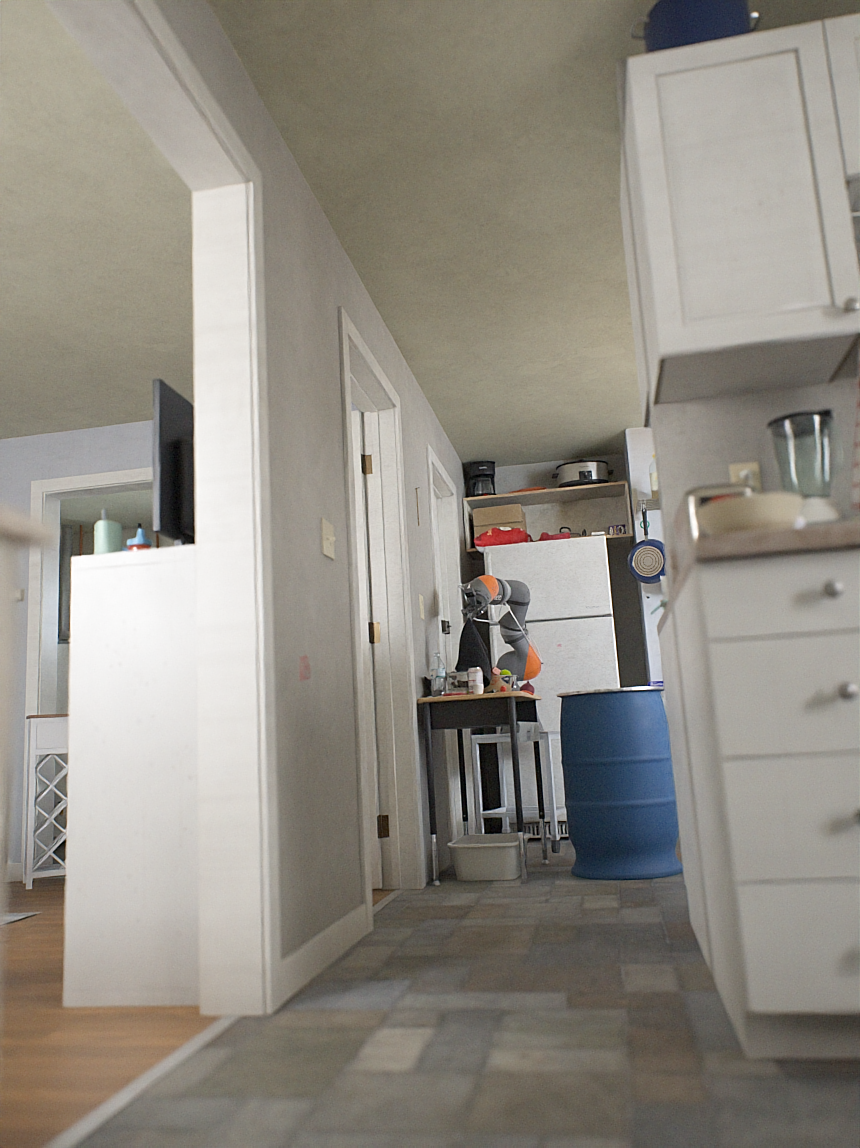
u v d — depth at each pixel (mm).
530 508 6152
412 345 4268
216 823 2132
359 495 3964
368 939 2770
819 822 1559
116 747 2297
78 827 2280
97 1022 2063
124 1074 1711
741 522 1675
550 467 6191
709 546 1639
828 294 1999
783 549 1615
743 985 1562
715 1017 1841
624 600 5943
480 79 2581
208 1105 1535
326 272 3137
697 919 2451
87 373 4372
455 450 5844
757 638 1649
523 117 2748
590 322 4138
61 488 5036
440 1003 2049
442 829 4280
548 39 2449
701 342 2027
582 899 3231
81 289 3596
